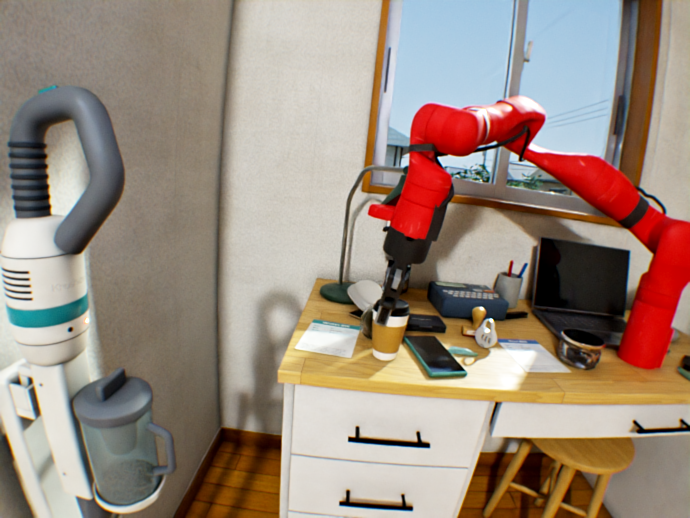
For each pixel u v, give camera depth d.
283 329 1.164
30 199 0.284
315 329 0.739
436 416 0.596
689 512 0.736
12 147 0.270
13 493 0.367
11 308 0.282
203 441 1.101
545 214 1.039
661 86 0.932
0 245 0.353
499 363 0.666
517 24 0.989
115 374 0.347
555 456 0.767
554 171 0.698
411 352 0.682
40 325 0.291
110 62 0.494
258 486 1.096
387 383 0.573
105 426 0.312
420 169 0.522
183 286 0.884
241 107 0.996
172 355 0.851
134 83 0.568
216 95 0.927
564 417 0.594
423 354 0.658
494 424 0.602
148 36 0.576
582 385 0.600
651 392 0.580
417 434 0.597
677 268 0.614
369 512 0.659
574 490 1.148
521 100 0.664
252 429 1.269
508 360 0.681
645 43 0.931
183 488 0.946
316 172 1.038
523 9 0.976
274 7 0.923
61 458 0.346
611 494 1.051
